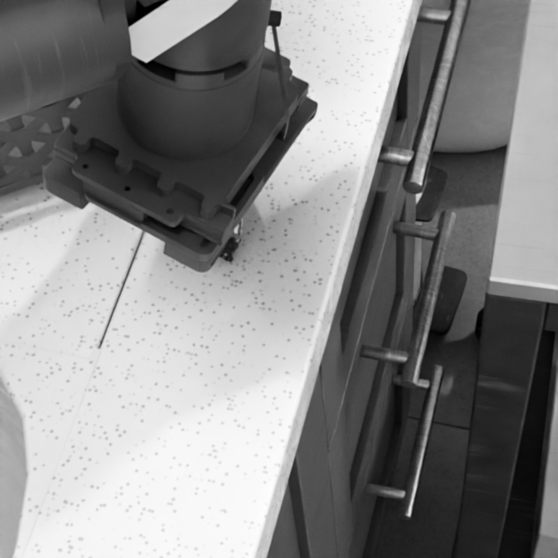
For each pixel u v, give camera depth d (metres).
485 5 1.399
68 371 0.597
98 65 0.437
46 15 0.420
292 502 0.787
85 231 0.639
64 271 0.627
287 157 0.654
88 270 0.626
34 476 0.569
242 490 0.557
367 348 0.915
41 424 0.583
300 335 0.597
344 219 0.631
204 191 0.516
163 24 0.444
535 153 0.706
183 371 0.592
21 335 0.609
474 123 1.667
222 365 0.592
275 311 0.605
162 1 0.446
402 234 0.973
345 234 0.627
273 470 0.561
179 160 0.522
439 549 1.434
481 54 1.524
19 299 0.620
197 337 0.601
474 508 0.912
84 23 0.426
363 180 0.649
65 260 0.630
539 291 0.665
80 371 0.596
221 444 0.570
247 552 0.542
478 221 1.669
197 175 0.520
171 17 0.441
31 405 0.588
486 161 1.721
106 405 0.585
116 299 0.617
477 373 0.751
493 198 1.687
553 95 0.728
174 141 0.512
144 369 0.594
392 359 0.911
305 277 0.614
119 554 0.546
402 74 0.903
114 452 0.572
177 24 0.446
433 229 0.966
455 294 1.560
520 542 1.203
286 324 0.601
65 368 0.598
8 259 0.633
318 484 0.830
